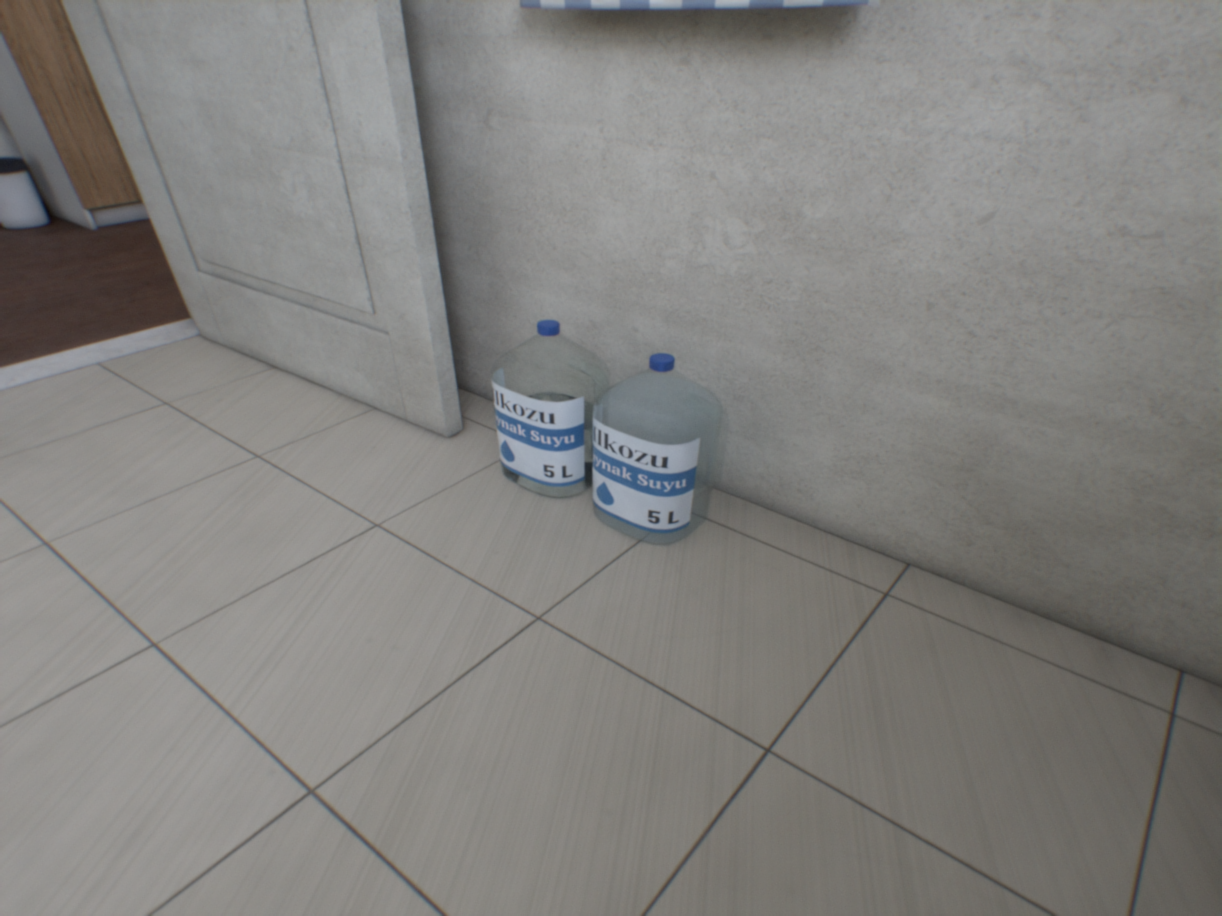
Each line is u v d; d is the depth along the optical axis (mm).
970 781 753
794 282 924
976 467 907
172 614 946
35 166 2569
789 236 895
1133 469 795
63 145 2377
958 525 967
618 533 1105
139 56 1242
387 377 1339
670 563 1046
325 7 933
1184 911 646
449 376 1266
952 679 869
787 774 757
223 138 1230
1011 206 733
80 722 802
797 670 878
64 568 1020
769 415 1062
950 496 951
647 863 676
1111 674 879
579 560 1050
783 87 806
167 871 665
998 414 854
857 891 657
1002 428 860
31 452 1283
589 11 898
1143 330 720
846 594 994
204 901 643
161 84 1250
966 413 877
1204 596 821
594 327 1185
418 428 1375
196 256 1533
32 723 800
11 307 1895
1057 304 755
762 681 863
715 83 850
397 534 1096
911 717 821
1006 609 973
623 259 1073
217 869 667
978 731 806
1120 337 736
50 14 2213
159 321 1823
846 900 650
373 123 998
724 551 1071
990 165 725
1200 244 658
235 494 1180
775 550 1074
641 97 917
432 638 915
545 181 1085
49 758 763
